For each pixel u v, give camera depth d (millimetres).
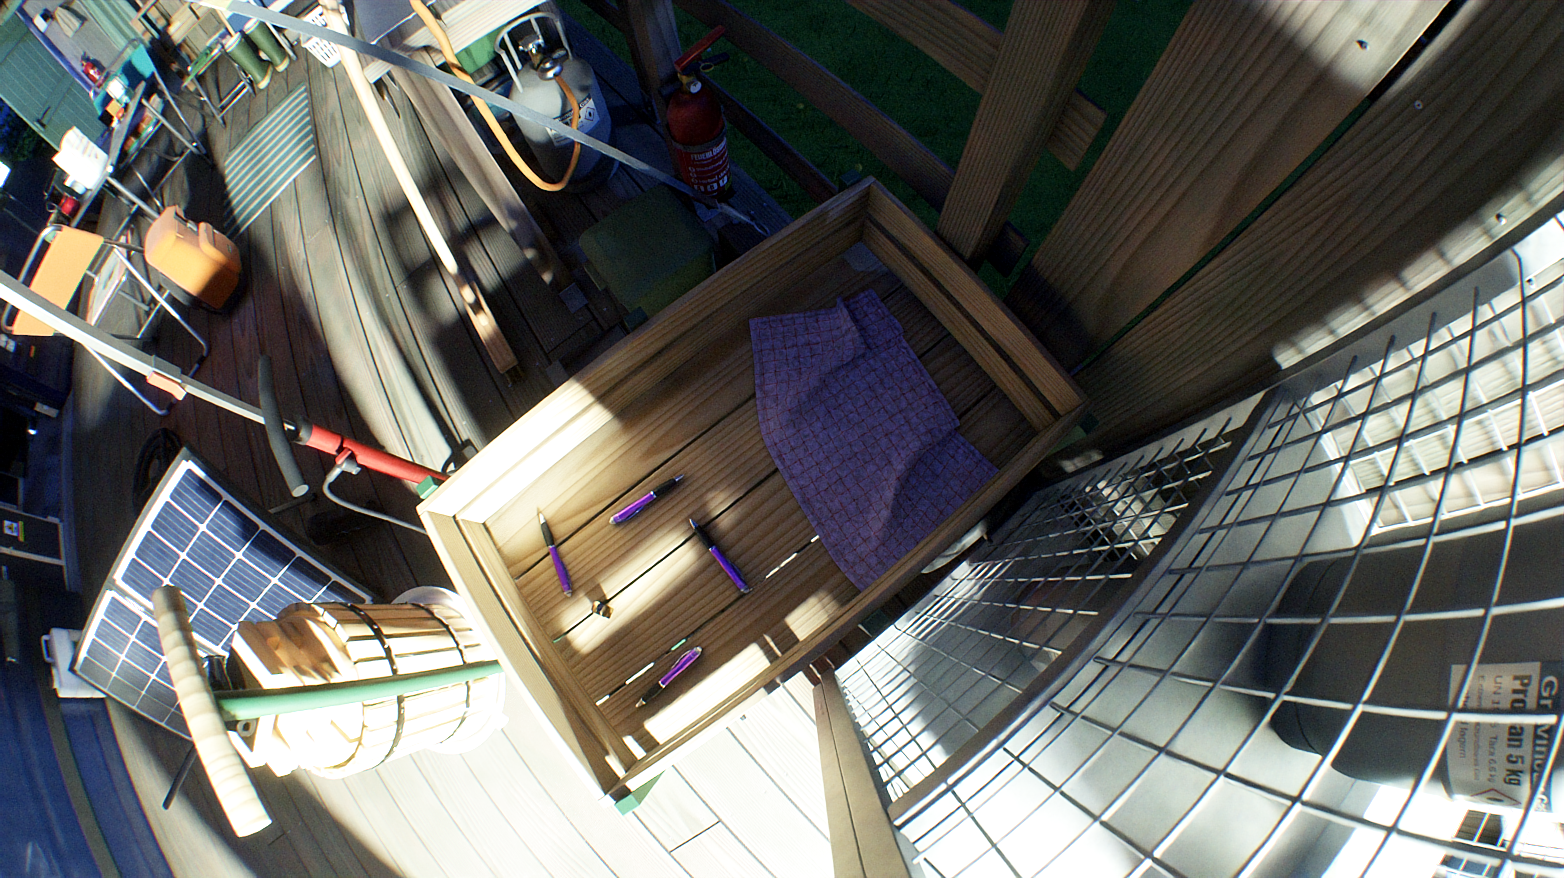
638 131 1451
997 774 348
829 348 908
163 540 637
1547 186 108
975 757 350
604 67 1546
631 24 1116
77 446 1145
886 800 395
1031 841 328
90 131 1260
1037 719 357
